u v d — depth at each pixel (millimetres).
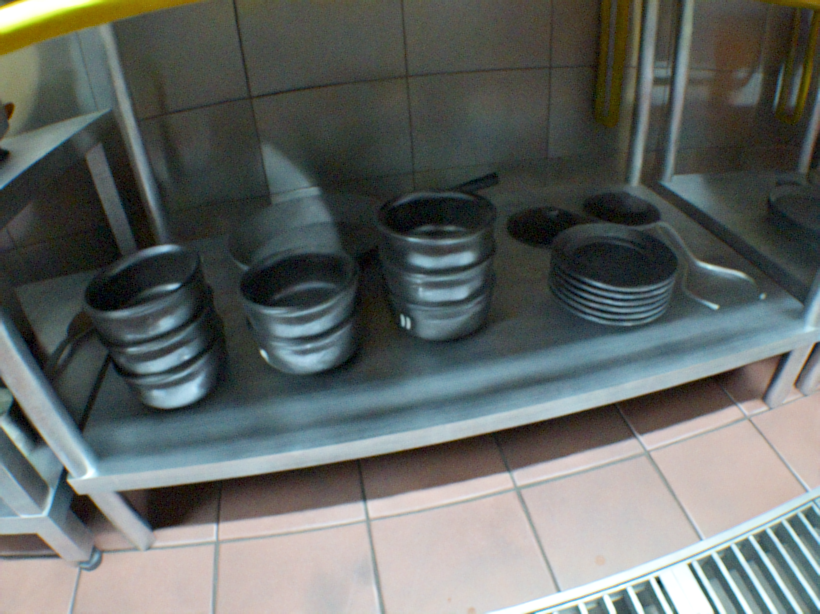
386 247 561
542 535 568
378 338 639
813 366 663
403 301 580
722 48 958
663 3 884
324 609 509
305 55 845
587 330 621
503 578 527
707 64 977
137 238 891
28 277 963
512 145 1023
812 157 1091
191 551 571
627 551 534
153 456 495
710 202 919
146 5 191
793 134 1125
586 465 647
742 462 611
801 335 576
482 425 528
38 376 406
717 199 930
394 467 673
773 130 1108
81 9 181
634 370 554
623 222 837
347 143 958
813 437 621
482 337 626
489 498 620
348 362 605
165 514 617
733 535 523
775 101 1058
